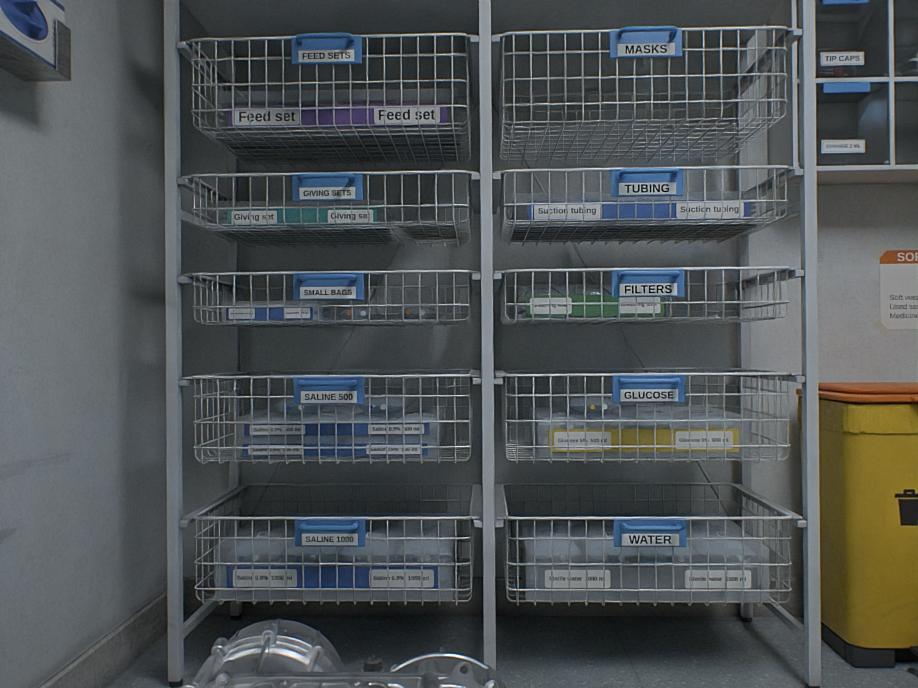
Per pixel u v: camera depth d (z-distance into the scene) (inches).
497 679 44.81
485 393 62.23
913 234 78.53
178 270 63.48
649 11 69.51
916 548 65.18
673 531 61.75
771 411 78.95
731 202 61.99
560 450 64.42
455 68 80.14
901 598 65.31
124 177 68.38
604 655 68.91
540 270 62.36
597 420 62.26
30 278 54.04
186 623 65.81
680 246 79.31
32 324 54.24
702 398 79.19
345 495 80.39
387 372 80.28
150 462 73.27
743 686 62.43
